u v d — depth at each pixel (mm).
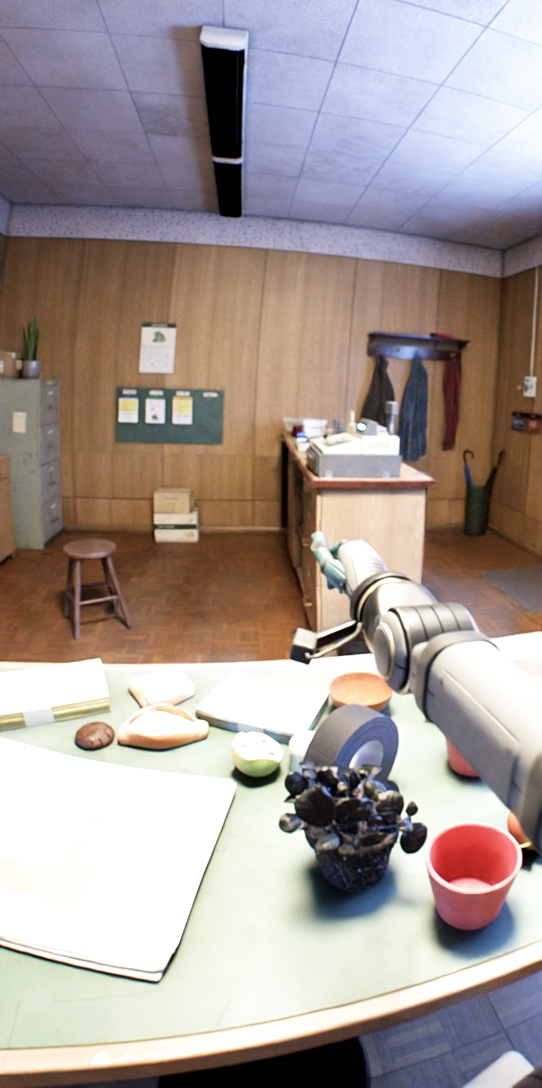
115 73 1834
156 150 2708
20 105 1937
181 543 3926
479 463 5253
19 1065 205
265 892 465
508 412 4989
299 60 1918
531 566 4181
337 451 2347
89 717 713
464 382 5101
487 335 5147
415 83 2136
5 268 3319
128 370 3868
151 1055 254
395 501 2446
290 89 2162
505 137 2663
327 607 2361
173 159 2869
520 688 252
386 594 396
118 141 2518
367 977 376
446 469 5119
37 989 276
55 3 1308
